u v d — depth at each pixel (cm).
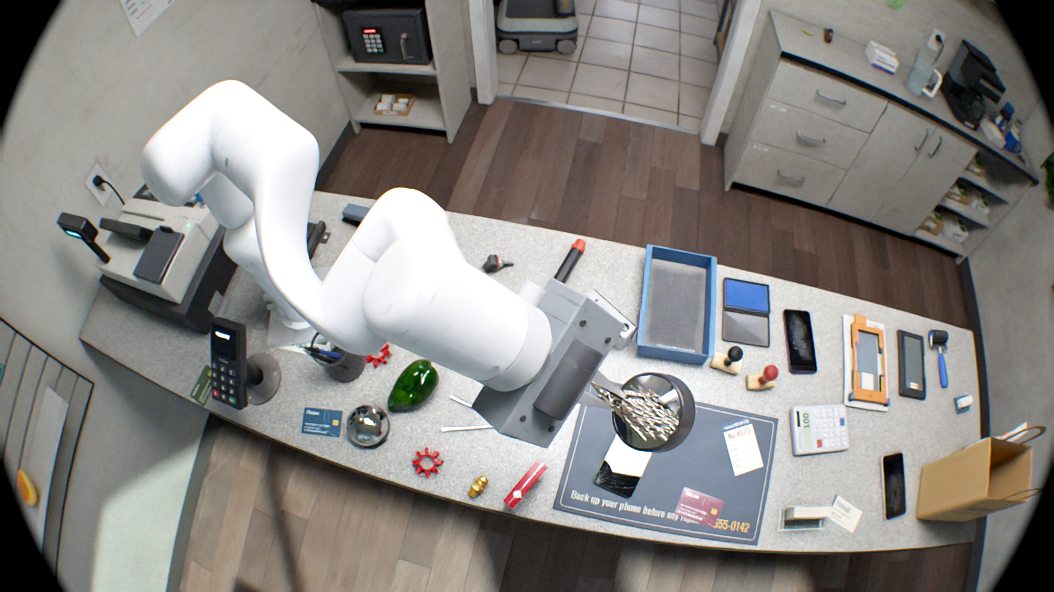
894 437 86.9
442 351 34.3
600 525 83.1
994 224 176.6
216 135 39.5
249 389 94.0
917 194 186.1
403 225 35.8
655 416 56.6
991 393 164.6
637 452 88.0
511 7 270.7
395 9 185.1
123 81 97.0
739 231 222.8
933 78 157.3
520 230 111.8
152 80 109.2
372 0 190.9
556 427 45.4
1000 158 139.8
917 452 84.5
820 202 216.8
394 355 98.6
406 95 248.2
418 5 185.7
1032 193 141.1
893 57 149.3
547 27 265.7
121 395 120.7
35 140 69.8
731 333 99.6
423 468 86.7
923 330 98.6
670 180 236.4
